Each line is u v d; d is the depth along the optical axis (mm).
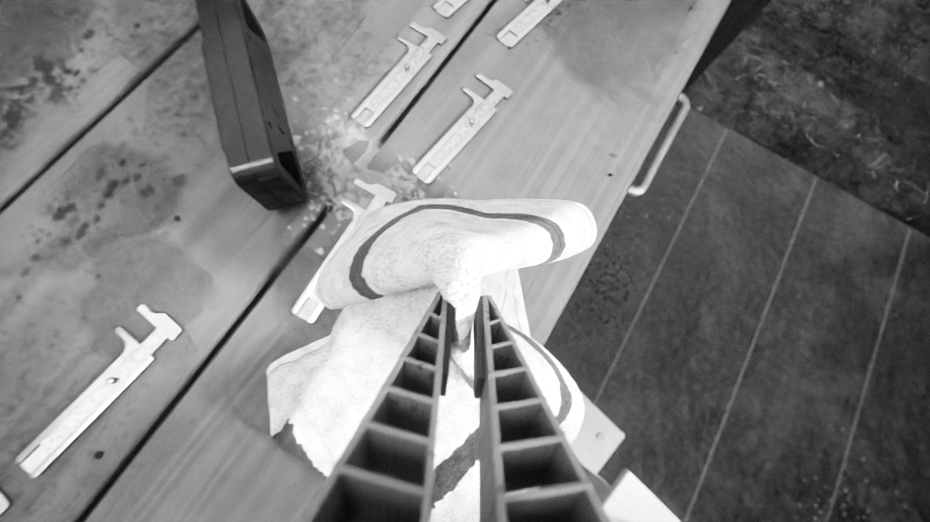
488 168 291
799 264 1152
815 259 1160
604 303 1083
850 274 1154
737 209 1189
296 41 312
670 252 1137
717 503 962
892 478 1004
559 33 329
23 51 294
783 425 1022
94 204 265
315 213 274
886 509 982
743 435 1009
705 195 1196
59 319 244
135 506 219
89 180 270
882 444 1025
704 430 1007
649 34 336
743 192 1207
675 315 1086
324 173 281
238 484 225
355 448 71
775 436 1014
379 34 318
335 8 323
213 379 240
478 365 97
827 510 973
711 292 1112
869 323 1116
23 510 216
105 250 257
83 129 282
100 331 243
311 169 282
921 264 1177
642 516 385
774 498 973
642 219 1161
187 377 242
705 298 1106
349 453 69
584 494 69
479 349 101
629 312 1080
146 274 255
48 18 302
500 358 103
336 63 308
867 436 1028
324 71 305
